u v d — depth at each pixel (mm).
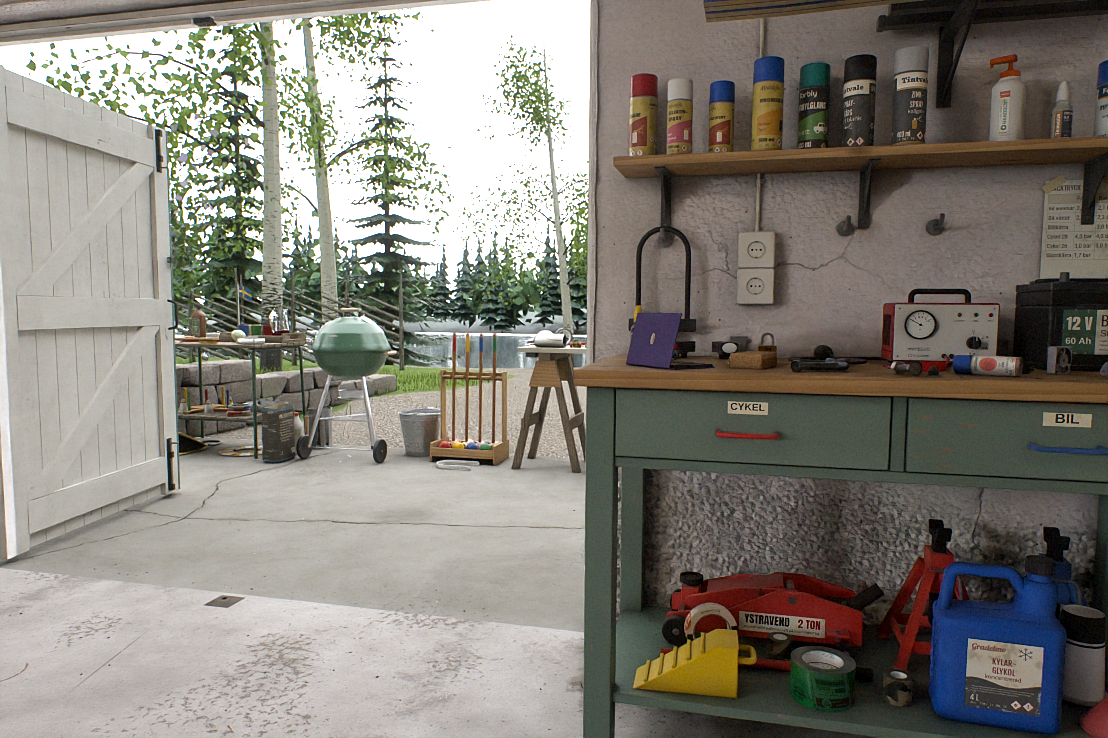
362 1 2170
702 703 1444
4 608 2405
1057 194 1644
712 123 1712
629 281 1887
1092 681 1432
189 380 5477
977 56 1665
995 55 1656
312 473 4397
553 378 4440
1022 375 1353
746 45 1777
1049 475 1260
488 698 1872
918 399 1299
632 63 1843
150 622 2308
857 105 1614
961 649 1369
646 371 1388
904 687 1433
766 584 1704
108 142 3323
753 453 1372
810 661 1508
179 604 2449
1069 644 1452
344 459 4810
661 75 1829
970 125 1677
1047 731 1336
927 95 1694
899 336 1567
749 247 1781
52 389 3044
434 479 4269
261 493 3914
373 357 4709
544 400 4827
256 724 1748
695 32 1801
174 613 2376
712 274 1836
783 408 1353
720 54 1791
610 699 1477
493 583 2657
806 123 1677
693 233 1841
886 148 1563
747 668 1587
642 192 1862
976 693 1368
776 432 1350
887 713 1413
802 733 1727
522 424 4514
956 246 1705
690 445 1398
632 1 1830
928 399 1295
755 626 1677
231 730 1722
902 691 1434
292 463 4676
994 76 1660
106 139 3310
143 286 3621
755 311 1818
